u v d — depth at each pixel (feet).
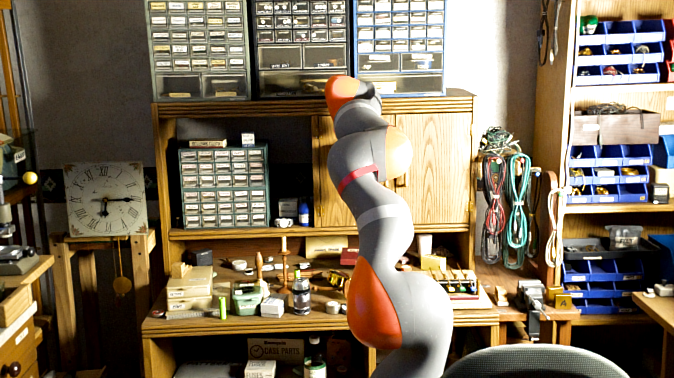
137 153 8.582
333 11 7.401
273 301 7.032
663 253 8.329
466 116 7.622
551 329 8.142
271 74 8.097
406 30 7.655
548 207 7.432
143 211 7.115
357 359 8.210
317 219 7.833
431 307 5.046
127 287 7.323
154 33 7.390
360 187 5.605
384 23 8.011
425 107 7.581
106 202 7.063
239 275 8.159
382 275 5.133
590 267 8.047
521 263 7.898
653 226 8.872
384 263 5.206
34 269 5.761
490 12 8.343
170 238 7.818
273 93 7.950
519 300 7.359
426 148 7.687
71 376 7.327
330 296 7.482
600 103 8.499
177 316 7.028
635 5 8.256
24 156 6.947
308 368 7.410
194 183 7.867
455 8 8.318
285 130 8.577
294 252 8.814
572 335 9.174
